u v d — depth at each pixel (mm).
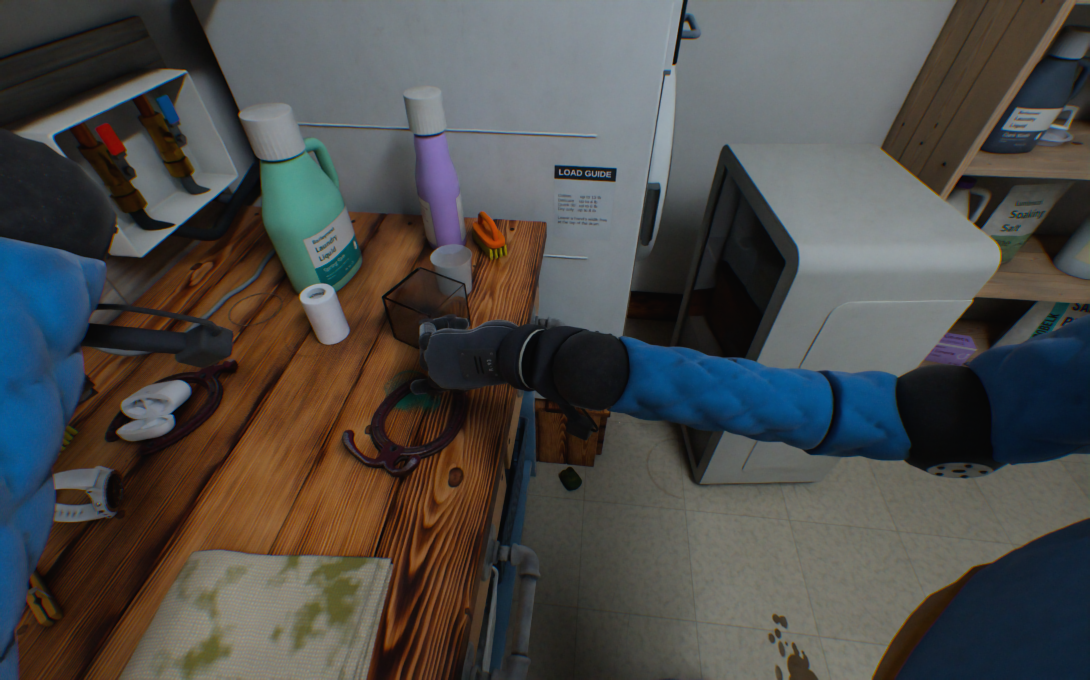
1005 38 1042
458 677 413
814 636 1207
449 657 408
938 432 370
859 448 400
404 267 798
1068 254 1423
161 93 749
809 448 415
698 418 409
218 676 394
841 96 1370
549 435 1443
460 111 803
